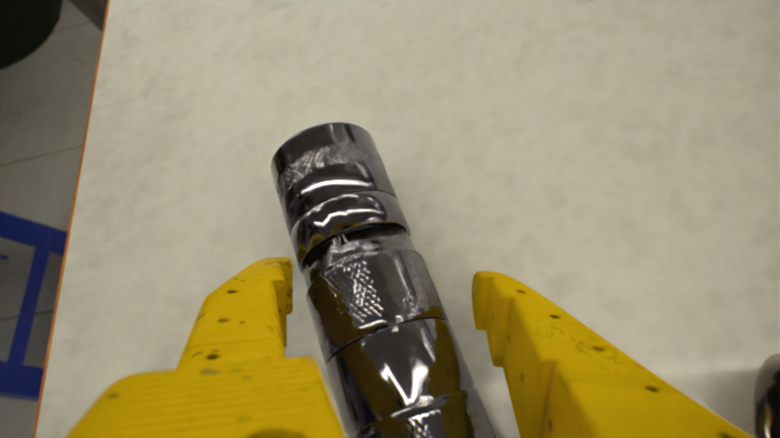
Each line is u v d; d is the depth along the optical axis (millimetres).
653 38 129
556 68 133
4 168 1296
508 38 140
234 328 75
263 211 140
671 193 115
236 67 162
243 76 160
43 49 1433
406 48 148
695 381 100
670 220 112
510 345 90
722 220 110
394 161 135
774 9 124
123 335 137
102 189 158
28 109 1356
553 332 79
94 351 137
